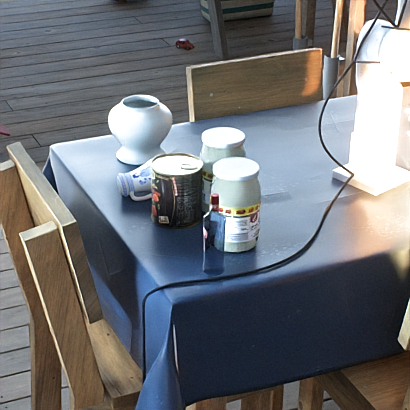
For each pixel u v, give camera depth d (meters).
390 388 2.069
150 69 5.050
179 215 1.993
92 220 2.116
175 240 1.965
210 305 1.800
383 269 1.936
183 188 1.967
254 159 2.299
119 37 5.485
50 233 1.842
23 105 4.607
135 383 2.072
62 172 2.269
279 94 2.657
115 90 4.788
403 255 1.944
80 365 1.999
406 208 2.097
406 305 2.005
